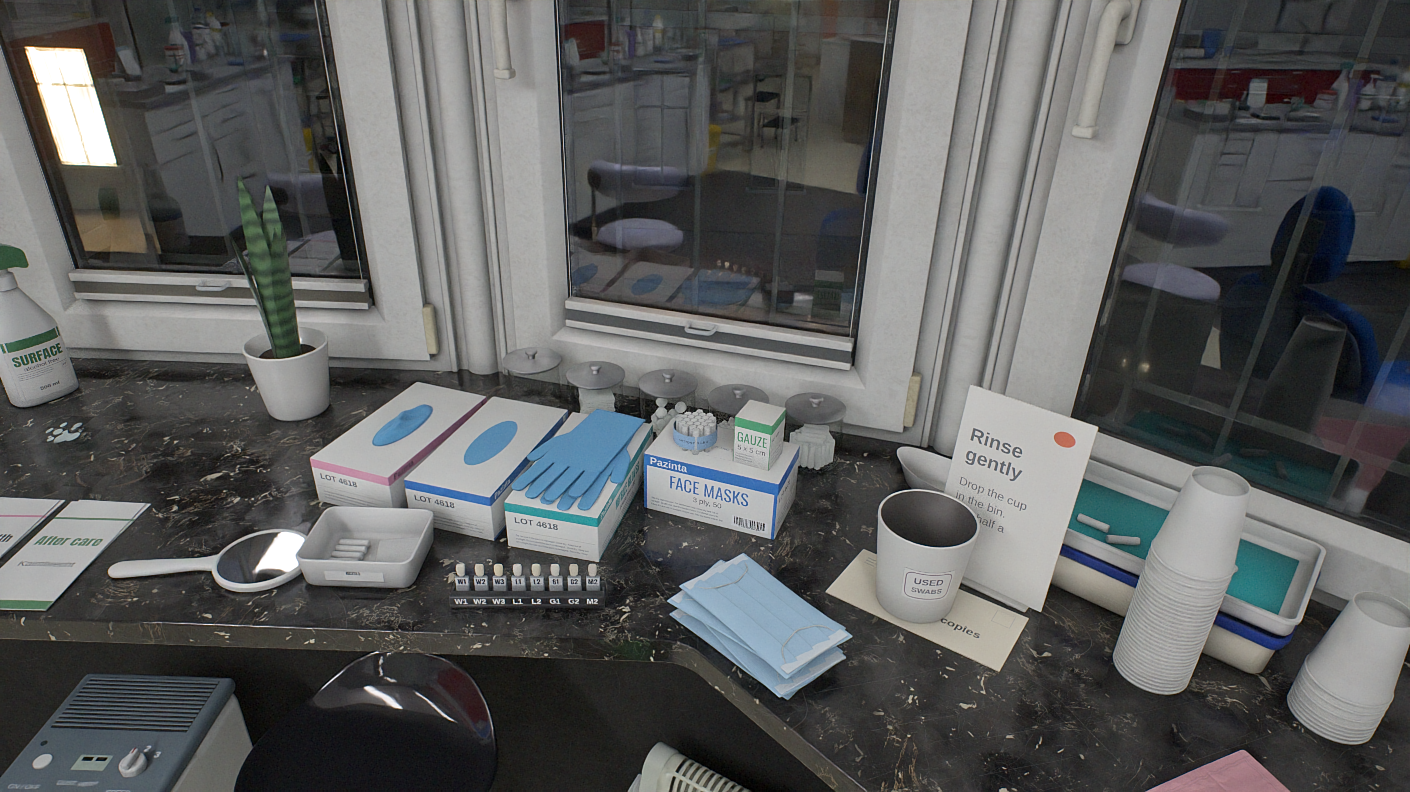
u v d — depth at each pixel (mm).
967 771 880
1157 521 1132
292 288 1365
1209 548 886
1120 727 934
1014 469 1051
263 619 1031
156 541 1147
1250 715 954
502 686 1703
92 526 1164
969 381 1323
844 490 1299
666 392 1340
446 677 1465
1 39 1329
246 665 1693
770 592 1032
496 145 1379
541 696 1704
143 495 1232
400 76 1340
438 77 1339
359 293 1495
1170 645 943
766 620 993
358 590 1079
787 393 1413
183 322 1522
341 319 1519
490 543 1166
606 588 1097
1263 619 962
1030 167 1157
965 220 1227
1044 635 1050
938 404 1380
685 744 1679
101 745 1418
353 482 1194
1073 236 1137
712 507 1203
